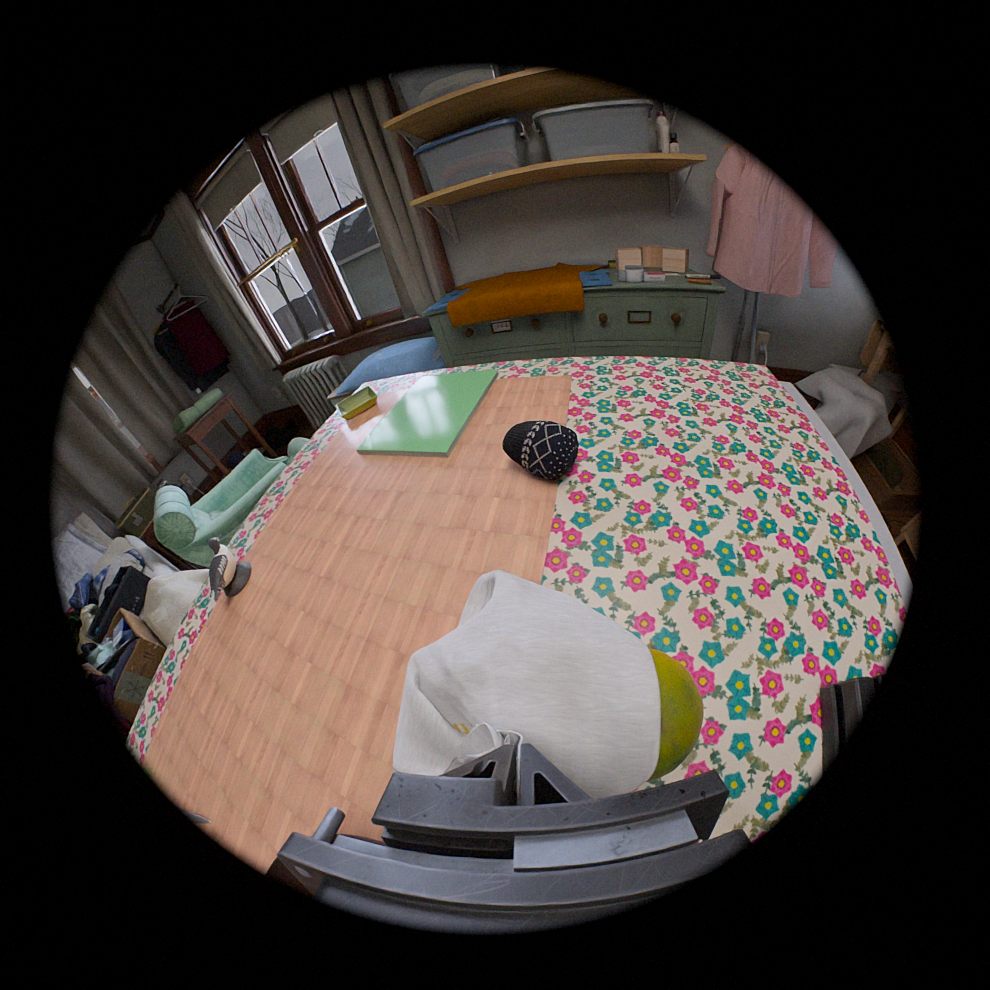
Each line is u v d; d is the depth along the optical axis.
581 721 0.116
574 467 0.314
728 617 0.173
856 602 0.131
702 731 0.131
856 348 0.802
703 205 0.724
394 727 0.180
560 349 1.007
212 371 1.873
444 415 0.428
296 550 0.331
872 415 0.545
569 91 0.467
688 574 0.206
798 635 0.142
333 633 0.244
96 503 1.065
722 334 1.139
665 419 0.330
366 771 0.158
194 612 0.306
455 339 1.073
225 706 0.204
